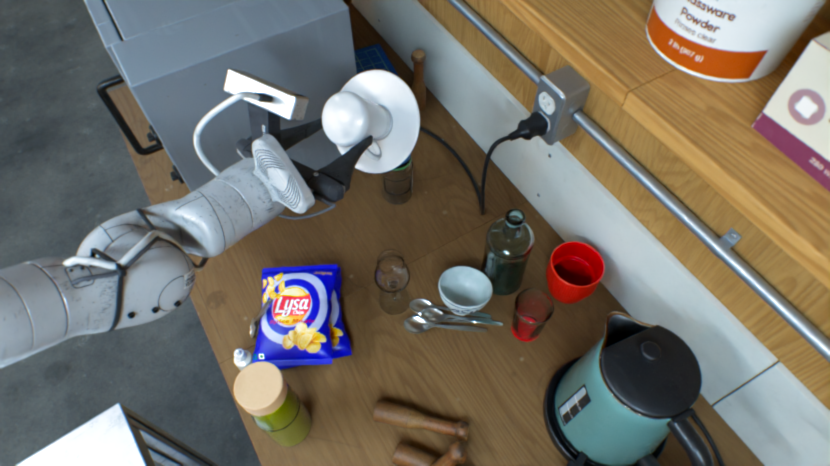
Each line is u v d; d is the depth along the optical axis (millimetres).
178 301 514
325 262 999
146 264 480
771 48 409
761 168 390
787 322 641
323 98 966
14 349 400
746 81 439
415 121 788
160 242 515
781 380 702
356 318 938
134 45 810
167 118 830
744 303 715
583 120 806
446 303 892
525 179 1044
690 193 712
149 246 482
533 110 847
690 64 435
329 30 869
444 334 921
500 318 936
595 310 942
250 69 844
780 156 396
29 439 1704
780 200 375
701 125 413
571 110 805
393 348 908
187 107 834
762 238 645
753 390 756
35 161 2320
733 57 416
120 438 914
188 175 931
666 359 662
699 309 778
